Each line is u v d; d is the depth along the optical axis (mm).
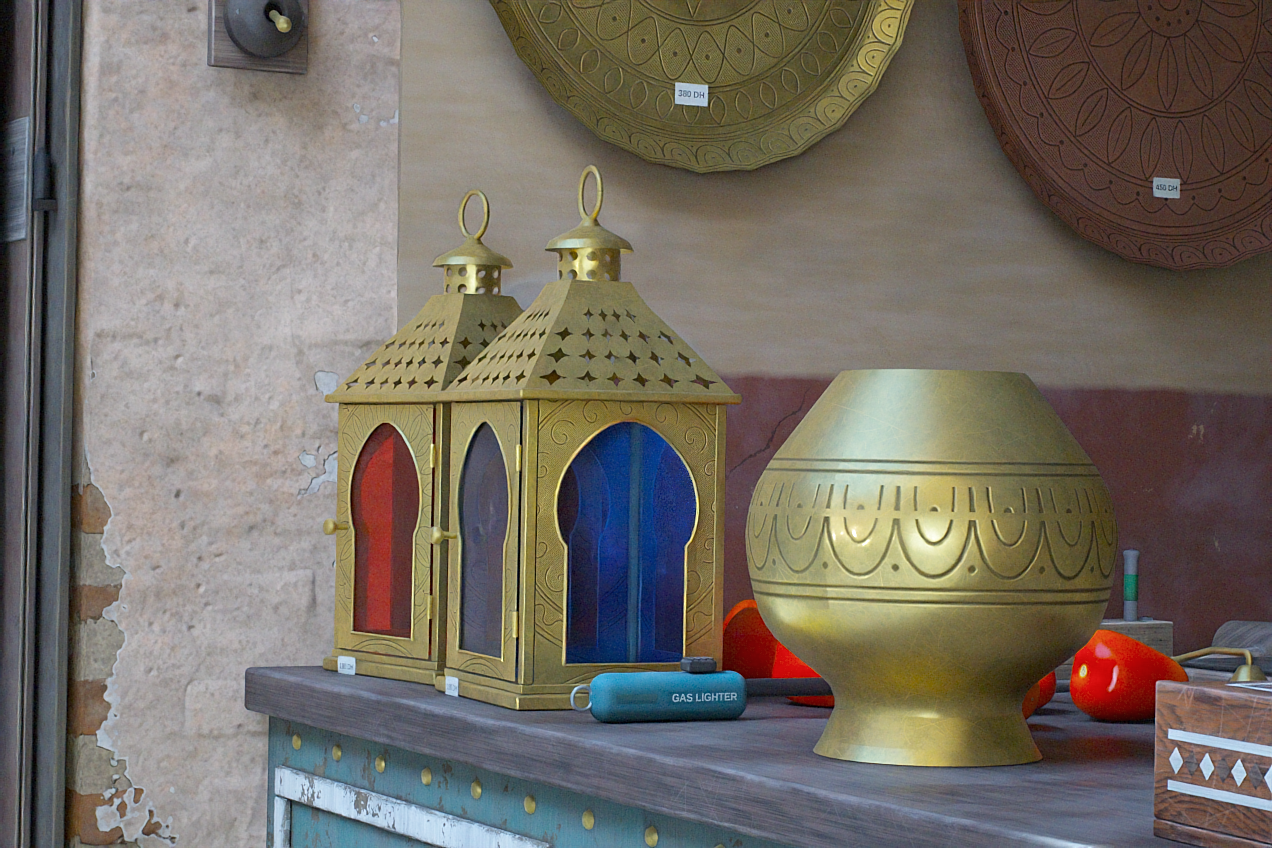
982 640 1426
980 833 1225
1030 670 1462
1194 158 2460
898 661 1440
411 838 1809
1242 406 2497
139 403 2004
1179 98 2452
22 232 2003
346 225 2079
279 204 2054
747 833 1401
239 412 2040
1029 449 1445
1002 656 1437
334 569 2075
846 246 2290
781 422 2259
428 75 2106
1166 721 1188
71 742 1995
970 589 1415
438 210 2110
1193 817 1168
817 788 1349
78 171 1990
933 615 1418
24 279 2004
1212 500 2479
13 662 2006
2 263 2052
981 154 2357
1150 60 2436
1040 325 2387
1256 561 2504
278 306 2054
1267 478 2511
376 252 2090
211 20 2012
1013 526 1418
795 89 2257
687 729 1626
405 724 1773
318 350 2068
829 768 1435
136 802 2002
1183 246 2451
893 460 1432
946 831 1248
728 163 2208
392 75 2100
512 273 2140
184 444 2020
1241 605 2495
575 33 2159
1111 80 2415
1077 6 2397
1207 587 2476
